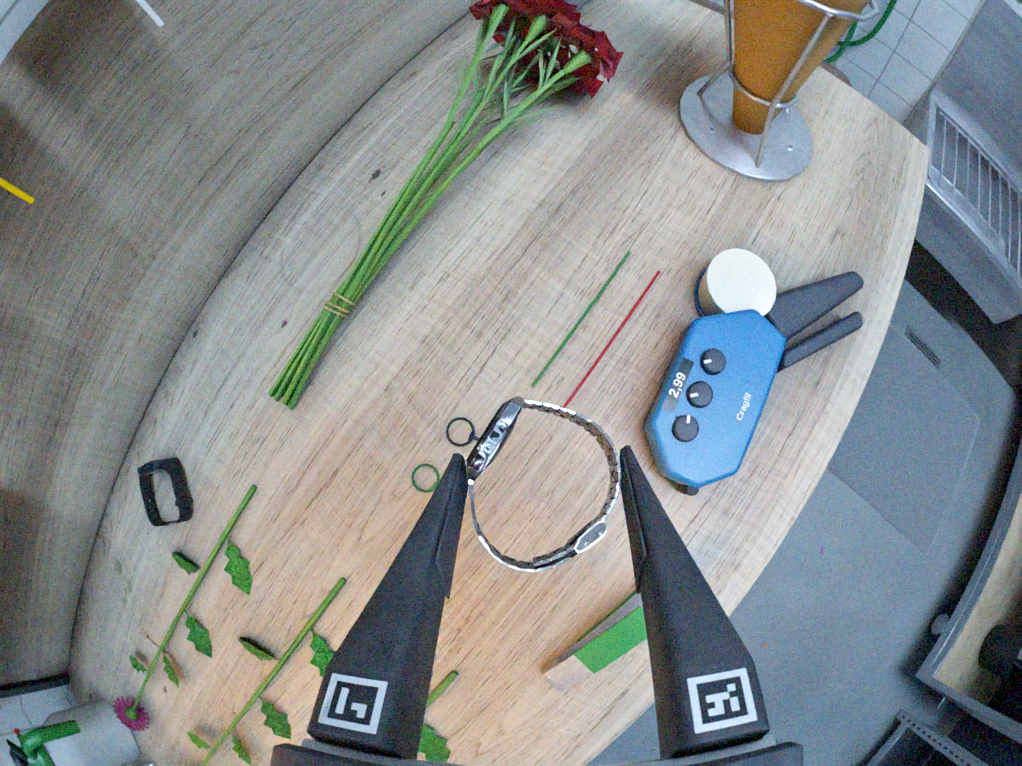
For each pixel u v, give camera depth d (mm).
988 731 467
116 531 424
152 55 222
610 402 362
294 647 353
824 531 1070
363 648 112
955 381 1045
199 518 404
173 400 436
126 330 364
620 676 317
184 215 359
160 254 359
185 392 435
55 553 358
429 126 443
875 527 1034
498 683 331
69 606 400
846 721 898
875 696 894
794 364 341
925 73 697
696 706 86
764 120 347
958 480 979
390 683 102
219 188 378
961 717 662
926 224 810
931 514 986
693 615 112
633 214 388
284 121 392
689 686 92
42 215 215
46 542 339
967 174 672
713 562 324
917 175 344
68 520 371
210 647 375
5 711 258
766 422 337
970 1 346
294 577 376
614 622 326
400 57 454
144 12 186
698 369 316
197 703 365
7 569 274
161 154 295
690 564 129
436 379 388
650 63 419
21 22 101
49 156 193
